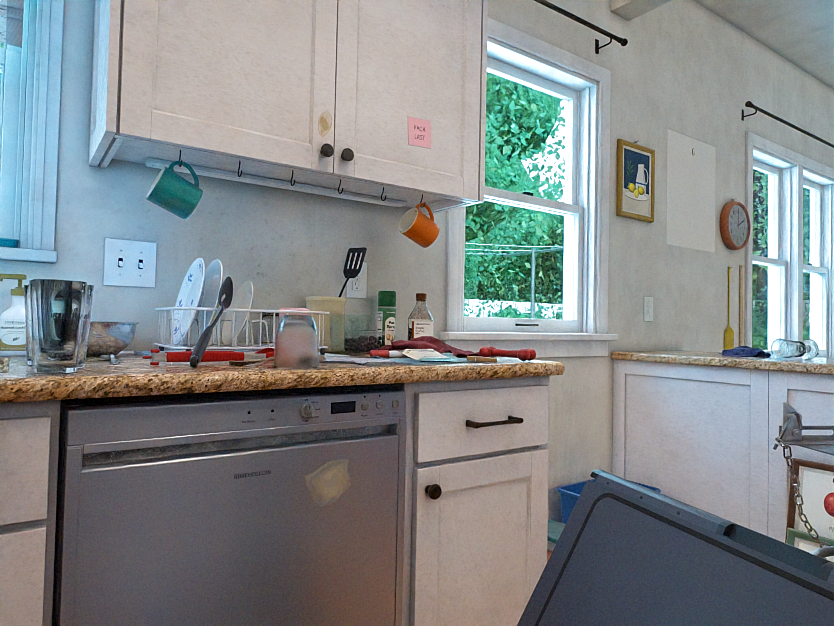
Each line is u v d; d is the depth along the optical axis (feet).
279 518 3.333
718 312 10.261
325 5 4.653
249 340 5.336
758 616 1.895
